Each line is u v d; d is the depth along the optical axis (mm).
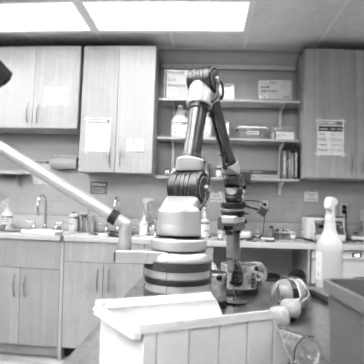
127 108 3741
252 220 3957
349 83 3659
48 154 4089
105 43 3993
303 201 3945
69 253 3399
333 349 552
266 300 1294
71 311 3371
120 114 3741
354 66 3666
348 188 3931
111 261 3379
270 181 3825
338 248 1495
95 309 629
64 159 3954
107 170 3717
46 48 3811
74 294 3377
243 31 3618
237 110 4025
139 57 3763
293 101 3754
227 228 1223
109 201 4033
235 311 1146
